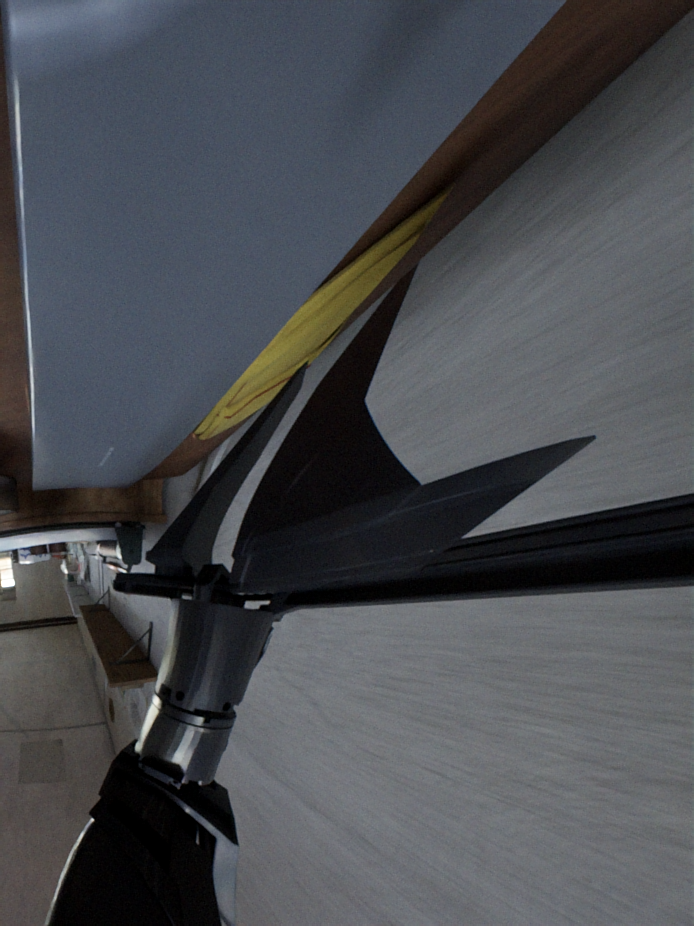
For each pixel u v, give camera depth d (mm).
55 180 115
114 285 135
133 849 102
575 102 213
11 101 110
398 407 235
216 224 137
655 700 188
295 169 140
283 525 69
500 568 70
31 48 105
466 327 227
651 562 66
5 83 124
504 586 70
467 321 227
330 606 79
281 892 378
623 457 189
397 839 258
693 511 63
